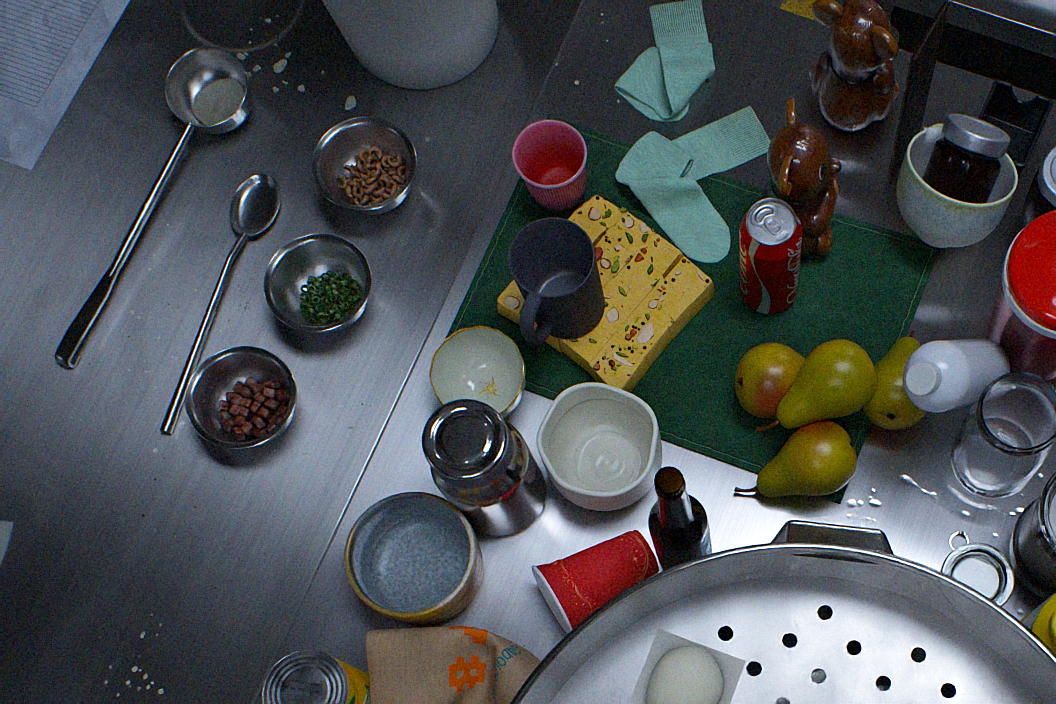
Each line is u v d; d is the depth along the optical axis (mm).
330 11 1063
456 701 980
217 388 1042
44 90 1130
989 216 1026
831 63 1072
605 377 1041
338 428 1058
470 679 982
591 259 1007
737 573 852
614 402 1019
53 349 1070
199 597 1020
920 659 981
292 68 1141
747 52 1154
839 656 866
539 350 1074
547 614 1022
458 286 1092
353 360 1073
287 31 1150
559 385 1067
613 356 1045
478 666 980
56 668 1003
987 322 1093
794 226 976
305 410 1061
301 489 1044
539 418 1063
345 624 1016
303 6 1157
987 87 1150
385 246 1100
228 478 1045
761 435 1059
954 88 1149
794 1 2106
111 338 1073
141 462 1047
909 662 866
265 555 1029
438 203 1111
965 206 1007
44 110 1125
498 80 1142
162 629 1013
